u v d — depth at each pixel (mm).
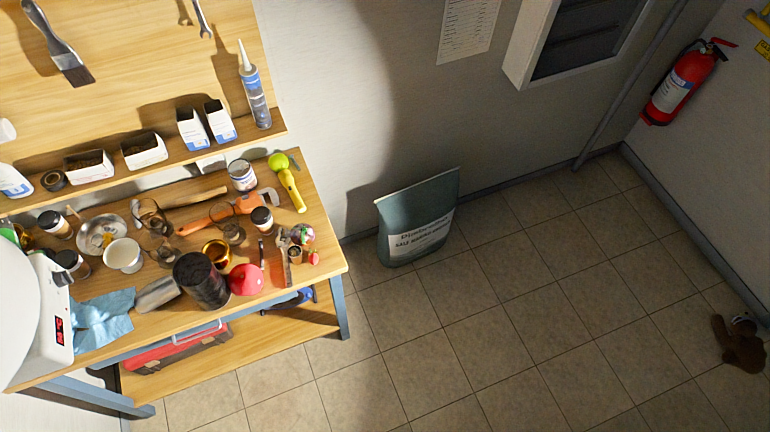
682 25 2006
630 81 2131
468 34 1547
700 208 2431
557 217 2595
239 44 1161
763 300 2264
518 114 2087
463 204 2627
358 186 2066
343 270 1456
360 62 1469
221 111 1289
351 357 2190
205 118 1388
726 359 2185
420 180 2237
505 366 2182
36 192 1282
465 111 1910
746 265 2289
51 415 1528
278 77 1392
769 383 2165
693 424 2071
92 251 1441
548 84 1982
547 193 2674
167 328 1338
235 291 1345
